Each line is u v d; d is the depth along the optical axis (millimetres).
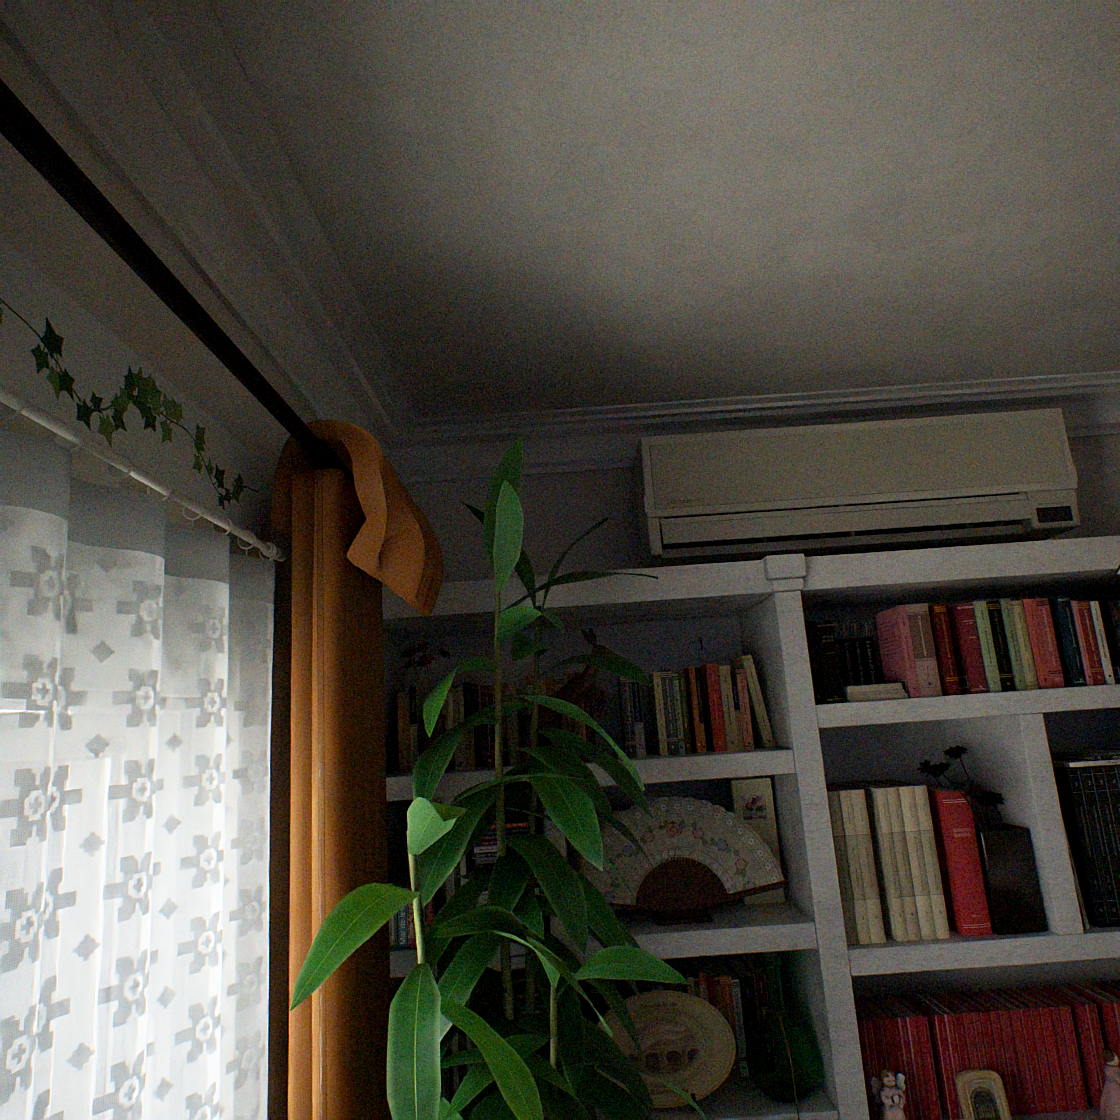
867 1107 1426
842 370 1828
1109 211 1289
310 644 1137
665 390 1872
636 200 1182
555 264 1331
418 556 1189
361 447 1152
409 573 1179
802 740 1559
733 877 1608
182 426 996
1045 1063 1545
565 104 990
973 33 925
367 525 1118
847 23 900
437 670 1959
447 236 1236
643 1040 1534
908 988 1795
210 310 1127
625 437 2034
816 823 1527
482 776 1561
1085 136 1110
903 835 1556
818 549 1881
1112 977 1793
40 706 623
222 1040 1042
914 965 1478
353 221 1185
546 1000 1202
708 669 1715
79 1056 679
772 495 1830
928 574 1629
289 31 862
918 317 1601
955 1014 1567
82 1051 681
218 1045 873
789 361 1762
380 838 1241
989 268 1436
